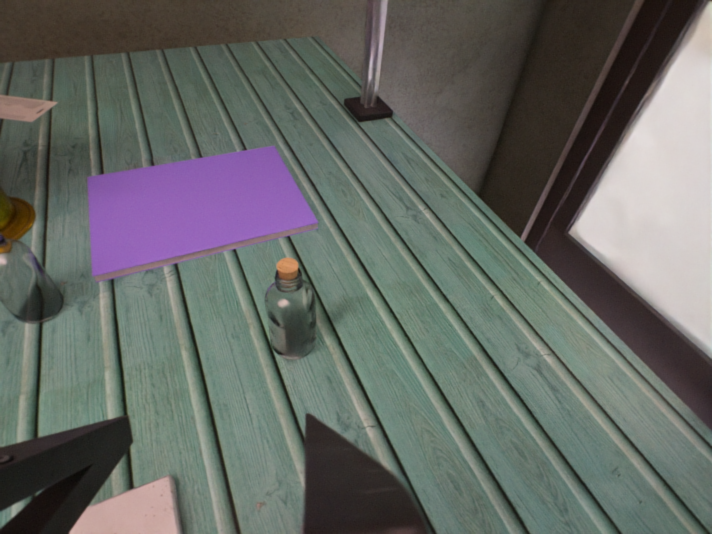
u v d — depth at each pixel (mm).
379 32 583
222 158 541
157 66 734
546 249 1529
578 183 1331
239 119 630
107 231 437
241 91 692
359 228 483
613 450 328
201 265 428
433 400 346
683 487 312
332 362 363
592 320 415
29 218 452
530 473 312
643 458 325
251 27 936
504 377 365
